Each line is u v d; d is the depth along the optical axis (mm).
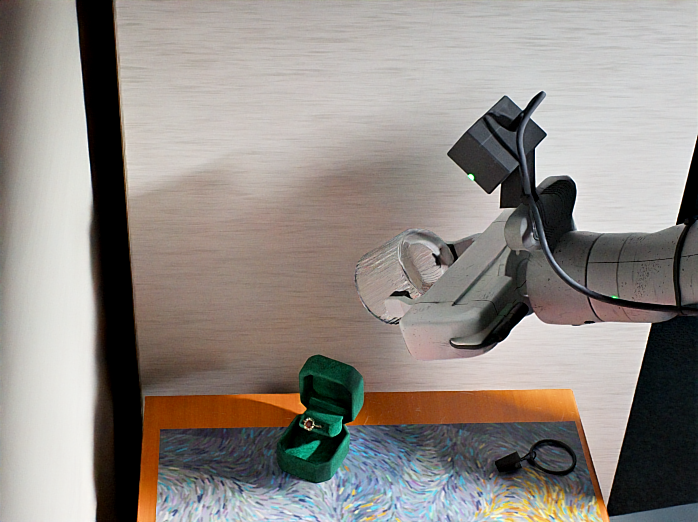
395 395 1343
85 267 1176
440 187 1246
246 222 1255
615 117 1212
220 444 1280
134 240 1259
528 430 1313
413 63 1162
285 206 1247
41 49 914
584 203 1269
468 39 1152
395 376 1391
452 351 1076
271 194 1237
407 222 1268
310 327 1341
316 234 1270
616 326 1369
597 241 1062
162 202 1234
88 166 1208
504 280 1095
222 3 1114
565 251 1068
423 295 1121
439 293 1113
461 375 1396
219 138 1196
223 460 1265
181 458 1265
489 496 1246
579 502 1245
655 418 2111
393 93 1180
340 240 1276
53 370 960
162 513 1213
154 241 1261
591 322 1077
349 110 1187
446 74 1172
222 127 1189
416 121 1199
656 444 2068
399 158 1223
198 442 1281
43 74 923
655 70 1184
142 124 1181
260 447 1280
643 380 2176
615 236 1059
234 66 1152
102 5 1355
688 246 995
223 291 1304
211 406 1320
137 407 1798
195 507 1220
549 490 1255
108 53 1417
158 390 1379
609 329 1371
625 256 1035
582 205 1271
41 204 907
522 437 1306
